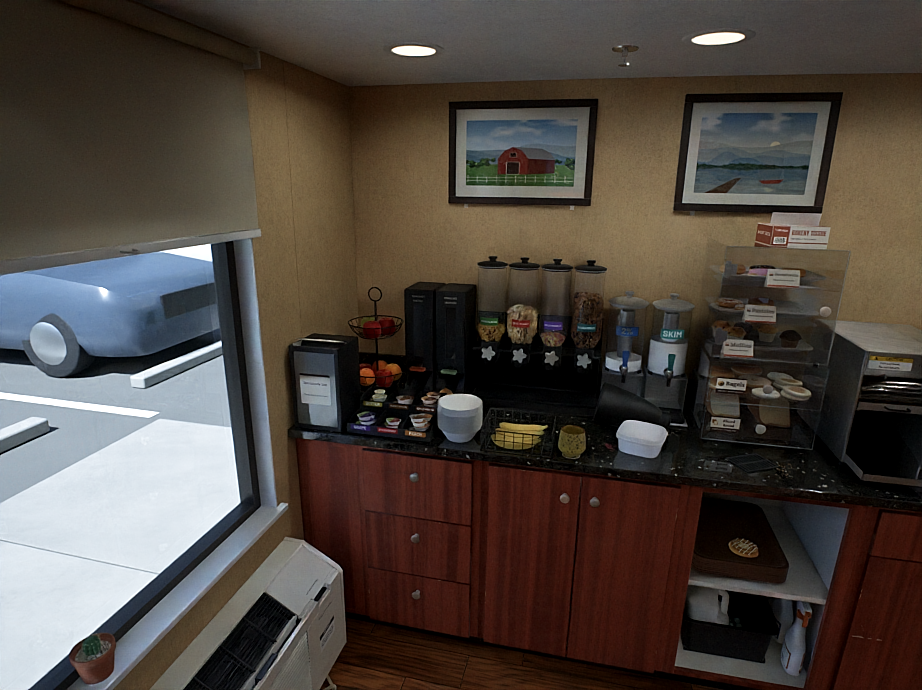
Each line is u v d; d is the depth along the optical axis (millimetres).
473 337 2305
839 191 1910
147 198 1237
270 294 1781
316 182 2015
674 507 1716
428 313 2154
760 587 1791
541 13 1254
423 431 1845
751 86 1887
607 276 2175
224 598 1657
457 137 2154
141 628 1378
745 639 1900
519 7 1214
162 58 1250
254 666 1560
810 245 1705
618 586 1838
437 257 2316
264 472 1883
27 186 968
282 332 1869
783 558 1821
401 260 2356
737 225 2016
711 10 1208
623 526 1774
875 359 1585
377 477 1944
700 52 1583
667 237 2084
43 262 1001
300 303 1971
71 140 1043
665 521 1736
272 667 1539
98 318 4782
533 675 2013
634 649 1891
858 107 1829
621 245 2131
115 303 4782
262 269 1727
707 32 1363
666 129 1985
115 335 4839
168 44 1265
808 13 1209
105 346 4868
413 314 2170
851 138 1858
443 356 2188
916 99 1785
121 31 1138
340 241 2245
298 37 1476
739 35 1387
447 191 2231
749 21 1280
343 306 2320
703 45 1486
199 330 5704
